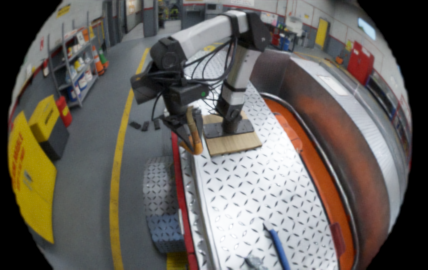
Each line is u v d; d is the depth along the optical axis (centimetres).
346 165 94.0
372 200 60.8
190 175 54.4
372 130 80.3
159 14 566.3
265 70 156.0
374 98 409.7
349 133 89.6
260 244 39.9
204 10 492.0
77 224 113.6
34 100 117.5
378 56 290.0
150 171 97.5
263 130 69.9
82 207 128.4
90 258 92.5
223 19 31.4
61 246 84.5
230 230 43.0
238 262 36.4
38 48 77.6
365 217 63.9
